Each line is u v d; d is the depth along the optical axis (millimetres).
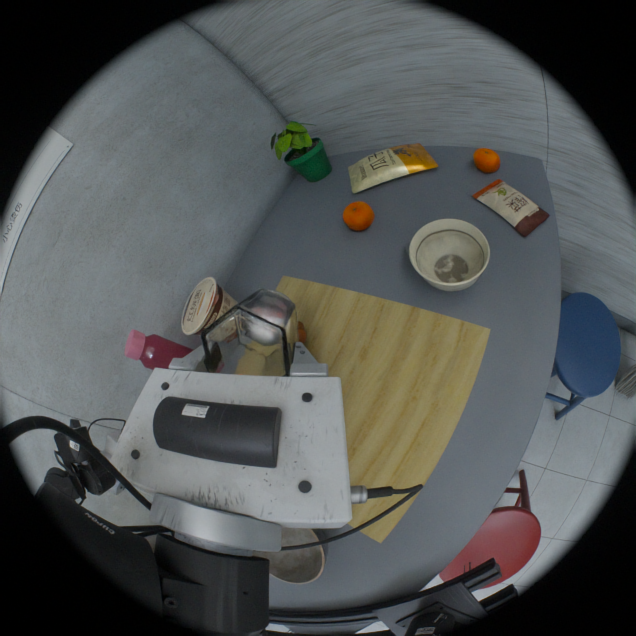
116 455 80
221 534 58
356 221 411
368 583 181
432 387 277
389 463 264
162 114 316
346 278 417
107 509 373
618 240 223
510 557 197
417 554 181
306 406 125
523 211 258
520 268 257
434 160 418
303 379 142
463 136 397
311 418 119
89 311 358
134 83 195
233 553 61
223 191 553
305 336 389
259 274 561
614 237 234
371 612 128
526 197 260
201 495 77
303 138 479
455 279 306
